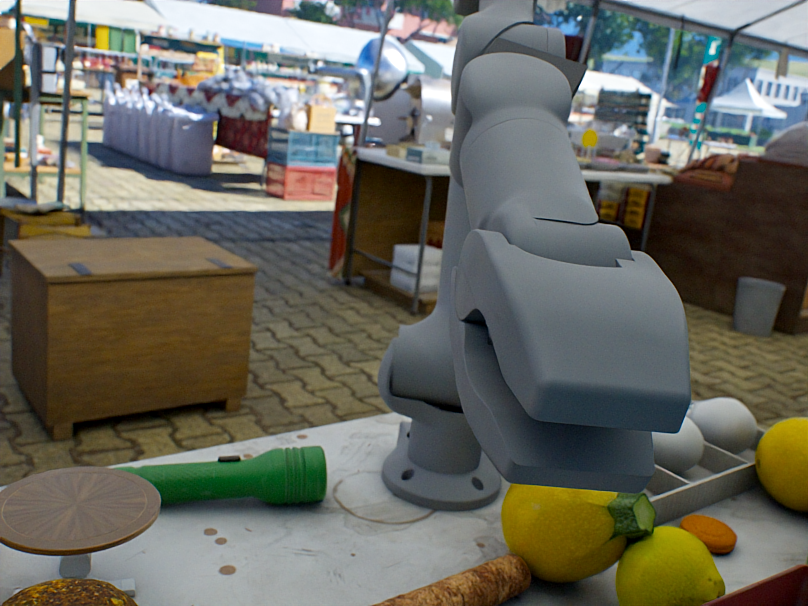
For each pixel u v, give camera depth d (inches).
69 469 21.02
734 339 169.62
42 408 90.56
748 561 25.52
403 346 26.31
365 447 30.28
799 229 175.41
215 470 24.63
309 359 126.70
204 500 24.73
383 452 30.05
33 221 142.98
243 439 96.48
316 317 149.36
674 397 11.89
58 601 14.76
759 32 310.56
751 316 173.99
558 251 14.15
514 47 19.95
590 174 176.76
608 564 21.81
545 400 11.66
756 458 29.73
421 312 160.71
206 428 98.21
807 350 168.02
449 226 27.50
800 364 156.66
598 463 12.77
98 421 96.62
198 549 22.65
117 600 15.13
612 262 14.28
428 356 26.22
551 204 15.06
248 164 378.35
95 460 87.28
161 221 221.17
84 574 19.68
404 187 180.60
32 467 84.40
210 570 21.77
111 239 105.48
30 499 19.42
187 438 95.24
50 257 92.80
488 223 15.69
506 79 18.33
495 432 13.00
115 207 233.37
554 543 21.59
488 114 17.92
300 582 21.73
